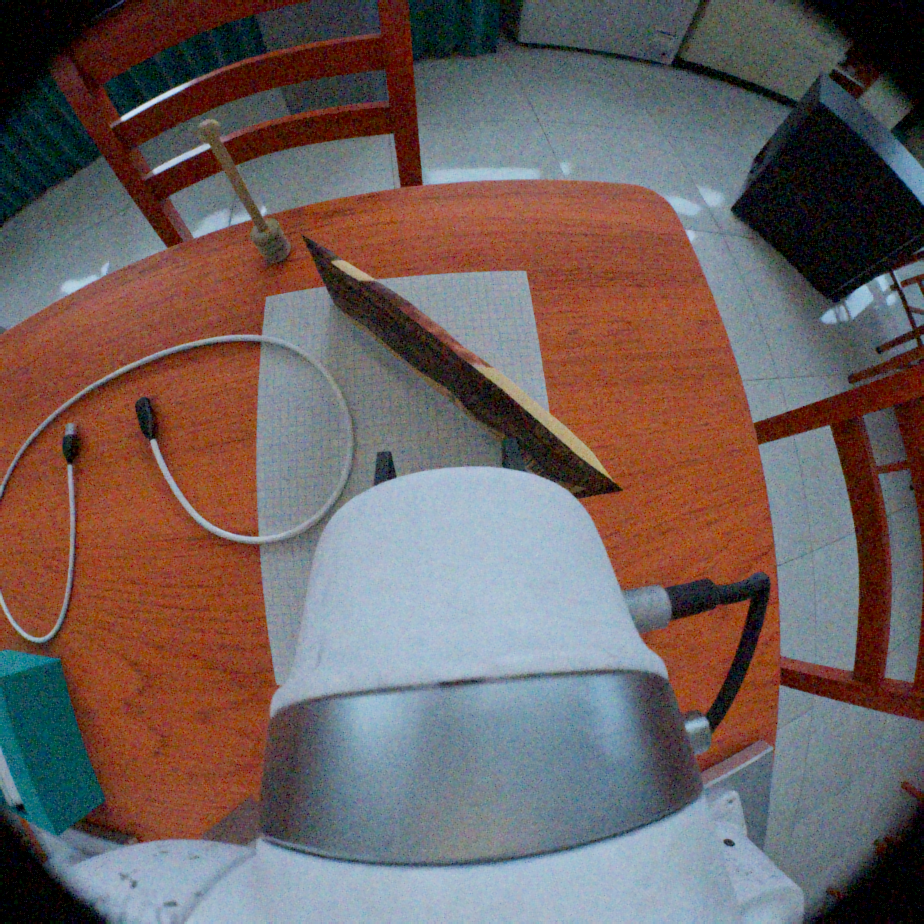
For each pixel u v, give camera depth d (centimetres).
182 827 16.3
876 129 56.8
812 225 91.9
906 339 92.7
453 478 8.5
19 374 20.6
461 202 23.3
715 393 21.9
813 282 110.0
